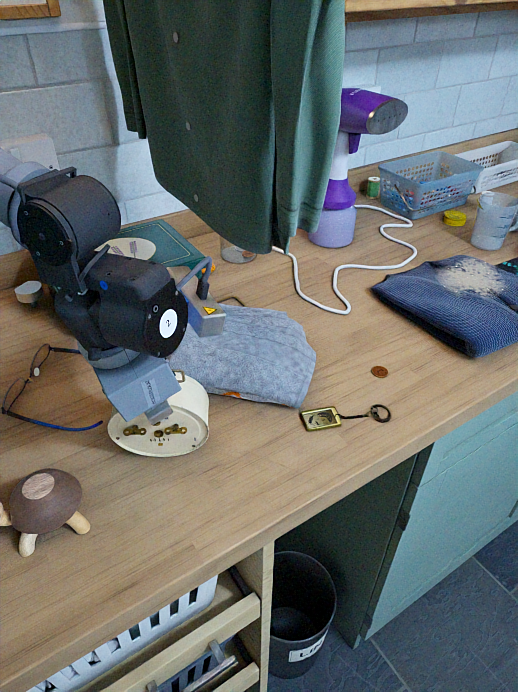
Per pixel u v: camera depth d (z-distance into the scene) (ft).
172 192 2.390
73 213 1.193
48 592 1.559
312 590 4.083
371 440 2.046
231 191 1.861
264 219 1.808
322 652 4.148
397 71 3.680
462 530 3.822
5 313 2.713
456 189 3.859
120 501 1.814
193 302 1.535
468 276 2.702
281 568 4.026
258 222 1.825
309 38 1.257
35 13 2.284
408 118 3.995
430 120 4.145
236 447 2.012
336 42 1.264
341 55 1.291
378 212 3.761
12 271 2.860
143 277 1.231
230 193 1.875
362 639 4.228
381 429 2.092
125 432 1.787
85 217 1.217
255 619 2.480
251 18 1.398
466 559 4.404
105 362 1.472
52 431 2.068
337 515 3.534
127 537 1.705
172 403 1.720
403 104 2.746
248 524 1.747
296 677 3.989
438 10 3.503
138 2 1.995
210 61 1.680
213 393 2.249
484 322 2.422
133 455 1.976
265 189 1.726
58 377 2.322
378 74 3.599
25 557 1.647
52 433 2.060
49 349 2.419
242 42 1.477
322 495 1.850
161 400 1.562
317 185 1.548
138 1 1.993
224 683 2.909
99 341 1.421
